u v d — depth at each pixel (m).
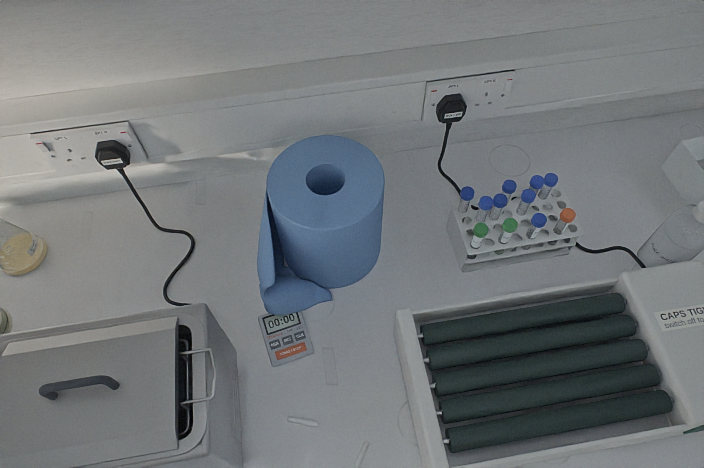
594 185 1.032
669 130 1.102
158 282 0.937
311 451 0.789
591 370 0.792
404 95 0.868
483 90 0.874
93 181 1.006
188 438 0.597
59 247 0.976
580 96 0.943
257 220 1.001
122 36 0.755
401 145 1.069
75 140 0.817
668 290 0.798
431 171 1.055
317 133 0.910
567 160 1.065
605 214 0.997
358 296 0.918
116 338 0.644
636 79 0.930
